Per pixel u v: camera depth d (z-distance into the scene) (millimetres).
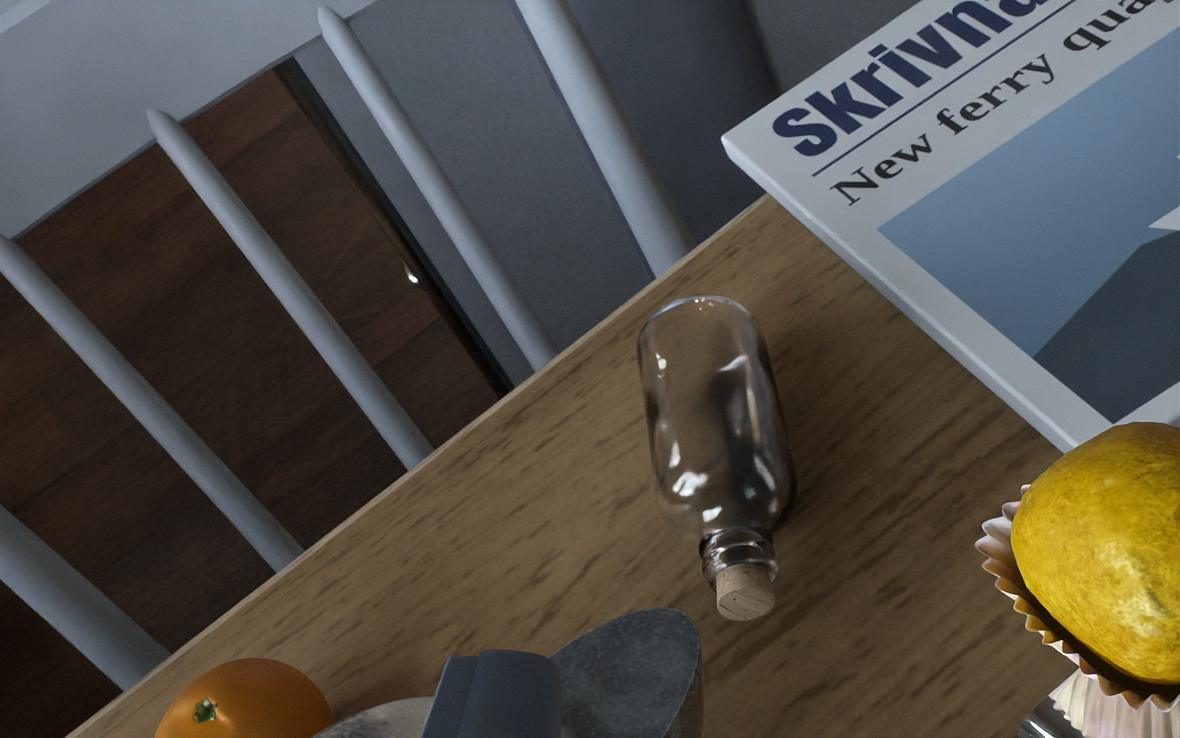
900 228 463
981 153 471
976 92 489
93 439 1821
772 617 403
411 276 1093
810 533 416
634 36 795
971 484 406
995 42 501
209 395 1791
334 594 471
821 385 449
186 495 1688
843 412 439
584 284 921
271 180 2046
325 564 481
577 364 495
